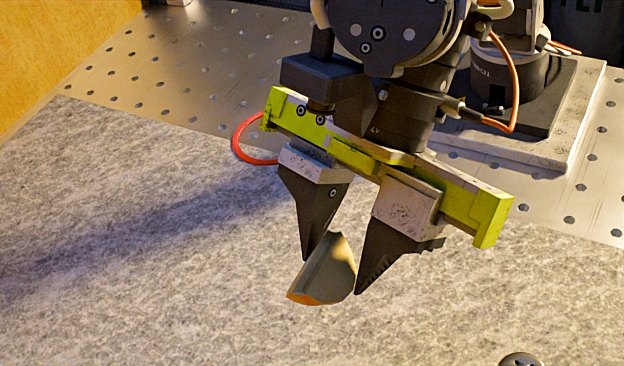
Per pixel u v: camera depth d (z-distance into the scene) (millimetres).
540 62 778
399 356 642
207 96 982
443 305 673
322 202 466
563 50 783
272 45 1045
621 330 617
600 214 717
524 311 652
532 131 788
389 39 344
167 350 691
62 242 824
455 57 411
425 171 414
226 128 924
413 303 681
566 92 823
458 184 401
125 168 900
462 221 400
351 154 420
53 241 828
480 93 828
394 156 410
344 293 449
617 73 870
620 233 701
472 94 839
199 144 908
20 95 1019
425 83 406
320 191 459
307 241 475
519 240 711
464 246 719
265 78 988
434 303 677
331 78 349
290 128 480
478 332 645
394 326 666
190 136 923
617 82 870
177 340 697
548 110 796
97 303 749
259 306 710
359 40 351
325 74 351
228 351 678
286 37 1054
